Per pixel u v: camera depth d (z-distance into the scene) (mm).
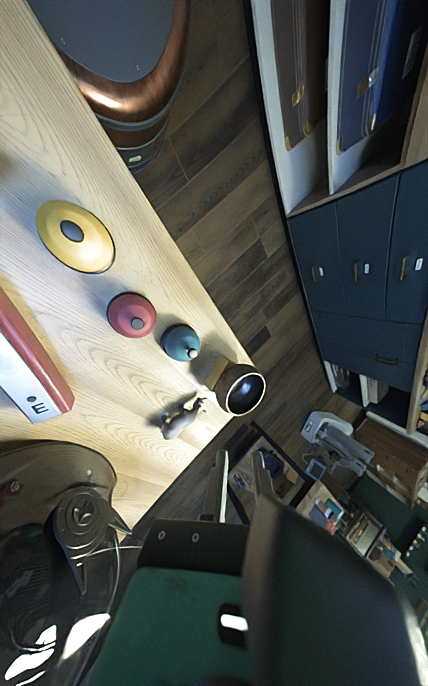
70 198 247
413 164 775
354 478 5442
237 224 1205
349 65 799
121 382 357
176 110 902
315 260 1301
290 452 2859
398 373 1510
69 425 340
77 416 341
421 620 4205
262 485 150
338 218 1034
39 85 220
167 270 327
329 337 1780
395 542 4716
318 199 1086
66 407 291
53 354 292
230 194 1123
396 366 1472
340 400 3103
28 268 250
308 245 1261
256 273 1408
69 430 343
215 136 1000
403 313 1149
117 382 354
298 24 852
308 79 911
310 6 840
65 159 237
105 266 262
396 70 789
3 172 222
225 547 103
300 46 872
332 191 1011
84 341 304
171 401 430
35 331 273
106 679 77
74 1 464
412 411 1713
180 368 411
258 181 1180
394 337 1301
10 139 219
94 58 486
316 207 1092
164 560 100
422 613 4229
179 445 493
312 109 960
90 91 496
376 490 5263
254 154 1119
